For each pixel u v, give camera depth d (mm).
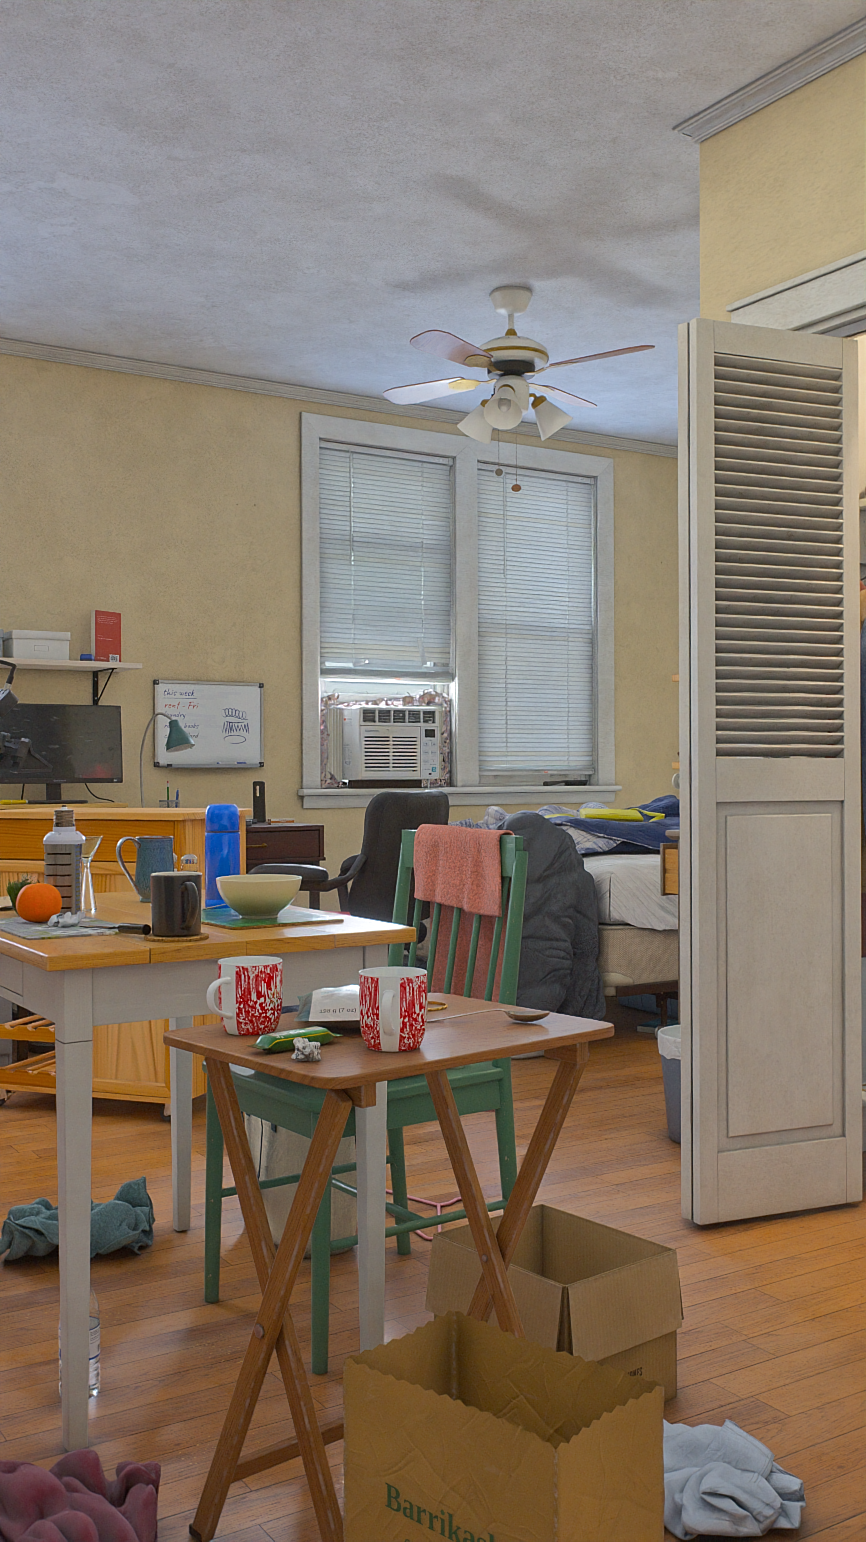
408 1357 1587
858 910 3175
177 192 3937
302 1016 1779
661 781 7056
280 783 5911
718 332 3037
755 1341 2434
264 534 5875
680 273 4597
